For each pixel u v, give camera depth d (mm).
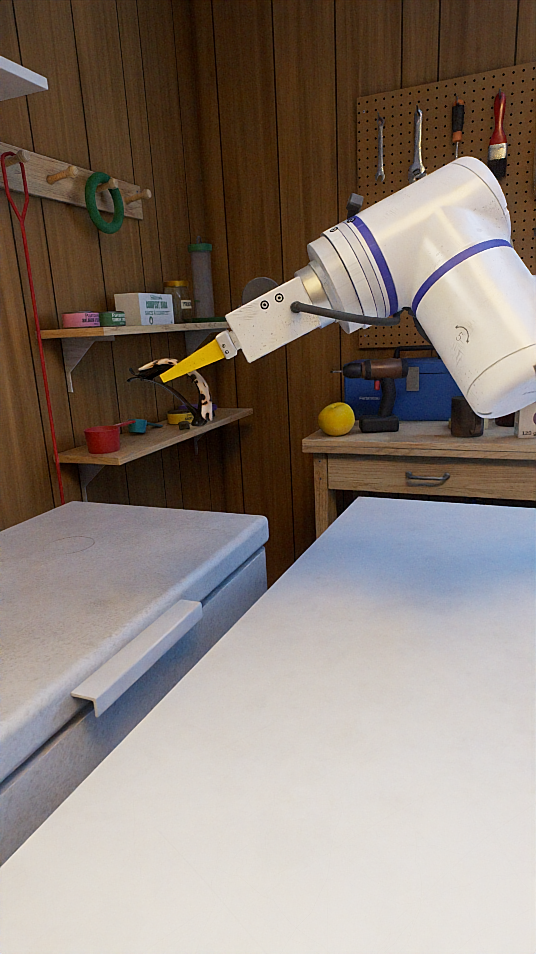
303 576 941
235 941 394
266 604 854
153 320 1700
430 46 1776
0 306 1347
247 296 584
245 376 2260
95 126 1609
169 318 1791
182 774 541
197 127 2090
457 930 394
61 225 1509
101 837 480
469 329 518
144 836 478
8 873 453
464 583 887
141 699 808
